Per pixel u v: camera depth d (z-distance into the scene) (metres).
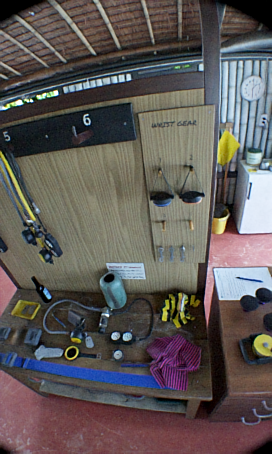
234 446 1.173
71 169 0.864
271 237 2.624
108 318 1.202
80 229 1.064
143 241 1.052
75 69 2.483
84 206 0.972
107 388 0.933
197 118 0.668
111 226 1.022
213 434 1.270
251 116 2.290
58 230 1.091
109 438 1.350
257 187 2.299
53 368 1.034
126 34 1.905
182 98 0.649
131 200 0.915
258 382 0.742
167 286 1.245
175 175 0.803
